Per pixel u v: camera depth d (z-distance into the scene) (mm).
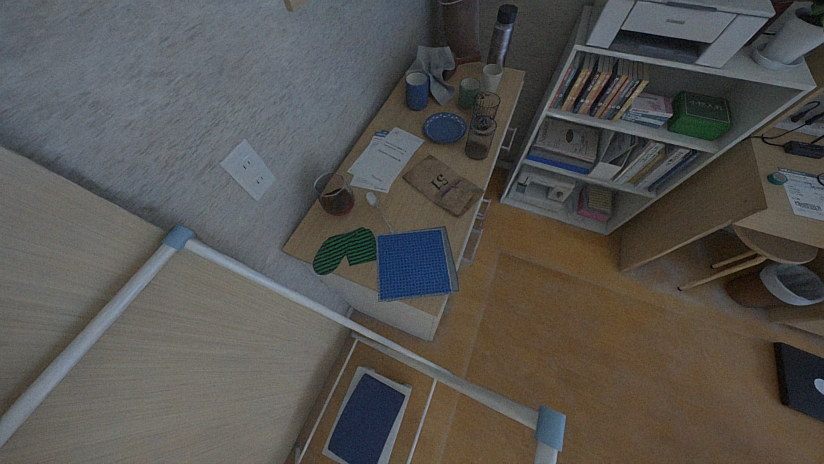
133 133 348
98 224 310
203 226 482
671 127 1021
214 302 504
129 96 333
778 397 1199
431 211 715
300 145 646
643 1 737
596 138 1302
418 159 805
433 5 1106
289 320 779
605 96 1006
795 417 1163
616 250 1556
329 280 860
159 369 444
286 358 838
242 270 452
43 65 266
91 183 327
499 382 1256
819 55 855
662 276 1475
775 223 884
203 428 591
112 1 294
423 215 710
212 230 501
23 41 252
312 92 625
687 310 1387
